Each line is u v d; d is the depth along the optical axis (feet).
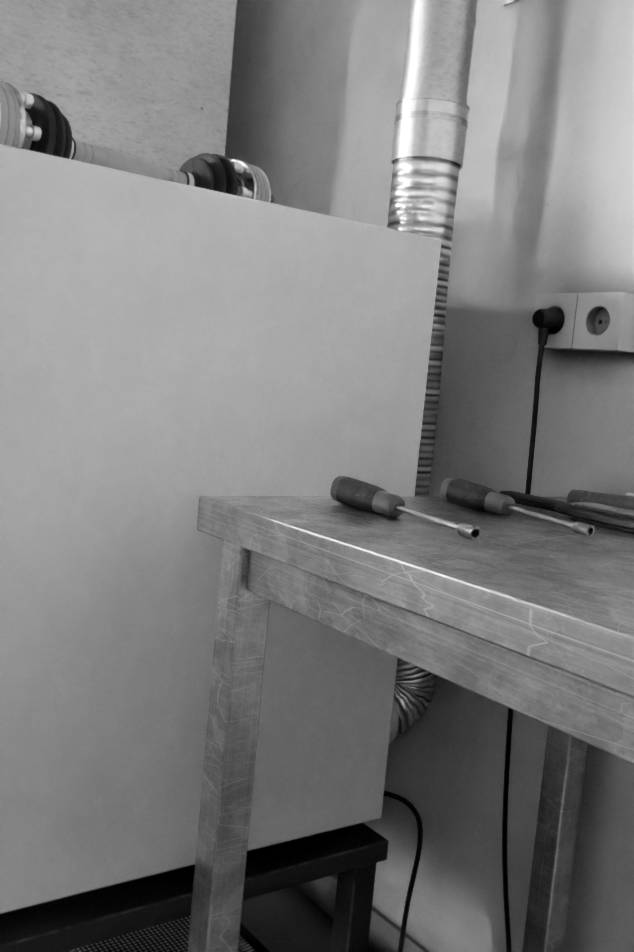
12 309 3.260
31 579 3.427
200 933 3.314
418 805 5.448
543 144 4.787
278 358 3.896
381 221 5.793
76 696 3.589
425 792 5.403
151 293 3.541
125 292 3.482
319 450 4.077
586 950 4.506
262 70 6.898
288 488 4.012
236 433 3.831
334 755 4.359
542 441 4.758
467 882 5.130
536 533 3.098
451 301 5.294
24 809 3.533
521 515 3.520
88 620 3.575
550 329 4.476
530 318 4.834
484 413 5.079
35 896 3.607
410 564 2.375
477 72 5.164
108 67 5.866
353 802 4.465
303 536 2.744
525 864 4.809
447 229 4.675
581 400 4.570
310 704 4.238
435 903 5.326
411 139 4.591
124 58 5.916
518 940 4.840
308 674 4.209
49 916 3.725
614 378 4.422
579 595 2.184
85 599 3.556
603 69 4.504
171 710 3.834
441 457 5.338
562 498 4.249
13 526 3.363
